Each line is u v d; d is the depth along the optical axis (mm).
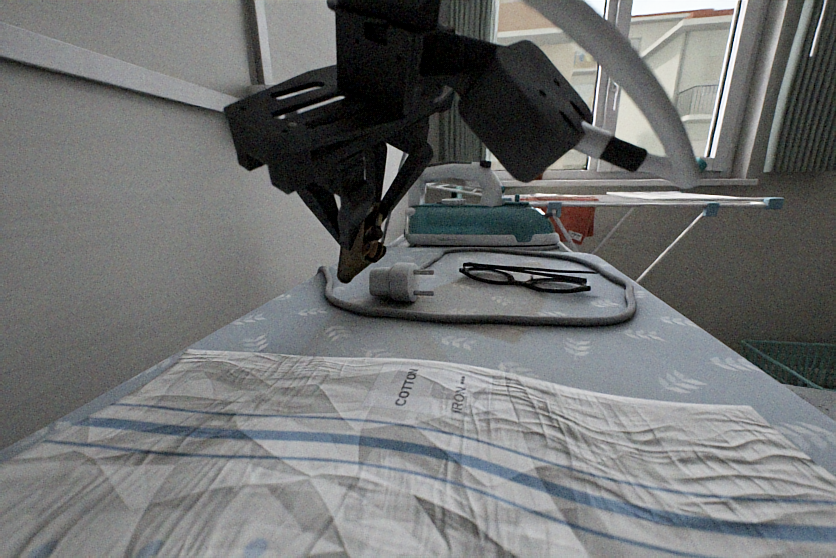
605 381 186
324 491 117
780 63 1387
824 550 99
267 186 507
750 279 1617
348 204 177
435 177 616
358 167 175
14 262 237
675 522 108
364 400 168
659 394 174
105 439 143
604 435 144
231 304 444
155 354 343
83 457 134
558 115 125
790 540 102
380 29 147
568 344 227
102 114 287
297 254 596
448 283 362
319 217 218
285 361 203
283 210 550
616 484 121
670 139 94
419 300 312
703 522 108
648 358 209
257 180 484
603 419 153
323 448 139
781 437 141
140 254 324
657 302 302
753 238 1570
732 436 142
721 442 139
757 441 139
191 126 374
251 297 482
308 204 206
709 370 195
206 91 377
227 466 130
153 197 334
